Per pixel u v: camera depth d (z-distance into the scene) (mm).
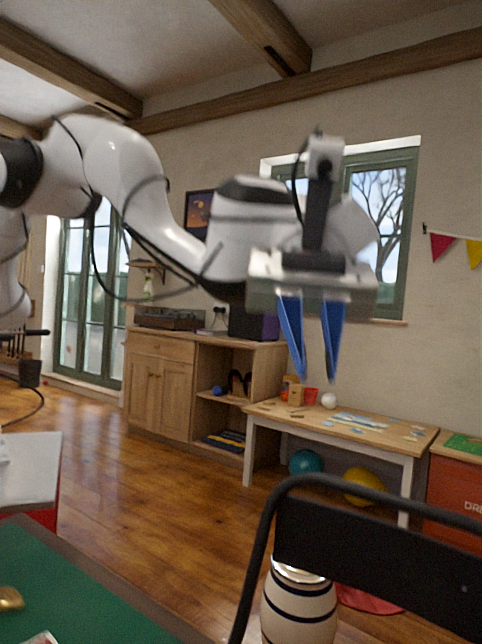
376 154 2678
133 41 2845
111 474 2427
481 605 568
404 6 2322
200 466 2645
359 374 2595
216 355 2937
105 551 1705
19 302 881
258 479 2520
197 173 3338
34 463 904
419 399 2396
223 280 585
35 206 681
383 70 2439
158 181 647
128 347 3126
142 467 2559
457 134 2280
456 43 2220
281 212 537
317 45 2728
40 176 642
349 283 417
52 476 849
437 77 2336
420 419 2394
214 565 1671
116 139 606
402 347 2448
